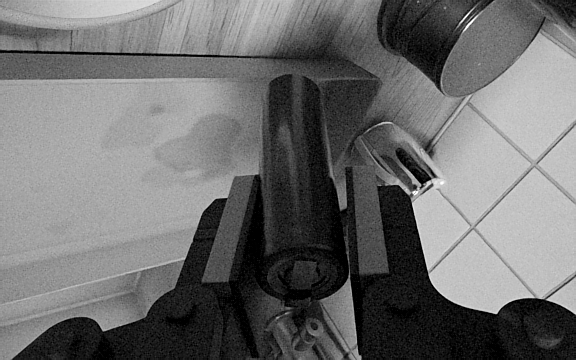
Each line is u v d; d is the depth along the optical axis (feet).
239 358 0.281
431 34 1.059
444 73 1.087
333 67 1.123
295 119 0.383
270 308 2.357
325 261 0.292
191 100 1.035
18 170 0.933
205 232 0.334
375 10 1.148
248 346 0.303
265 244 0.295
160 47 0.910
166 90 0.978
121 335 0.266
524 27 1.123
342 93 1.282
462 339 0.232
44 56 0.773
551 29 1.499
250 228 0.314
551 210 1.555
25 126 0.869
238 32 0.981
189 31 0.917
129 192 1.151
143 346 0.237
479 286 1.789
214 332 0.240
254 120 1.196
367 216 0.302
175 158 1.147
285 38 1.062
